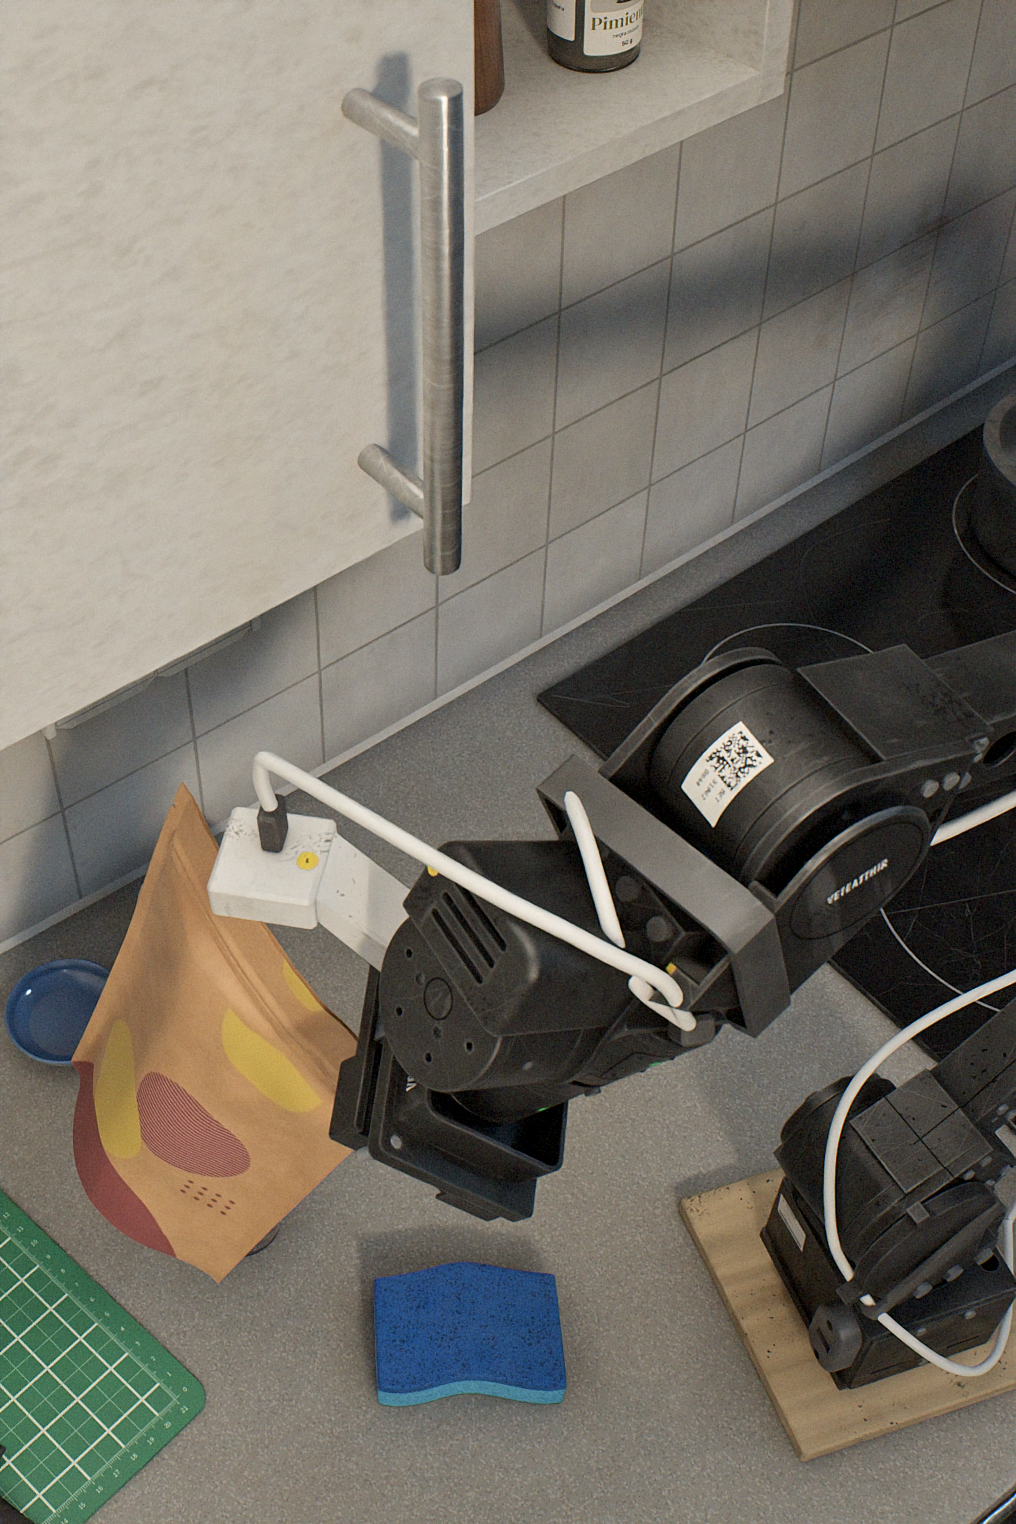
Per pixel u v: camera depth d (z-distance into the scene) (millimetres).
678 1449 856
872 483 1355
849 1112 778
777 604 1270
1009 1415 834
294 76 467
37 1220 1019
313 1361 928
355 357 539
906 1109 762
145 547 539
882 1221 746
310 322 521
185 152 463
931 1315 808
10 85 426
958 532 1291
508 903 490
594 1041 524
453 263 472
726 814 502
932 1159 744
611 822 518
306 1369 925
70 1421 923
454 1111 602
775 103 1086
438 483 524
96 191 457
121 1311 966
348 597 1144
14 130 434
